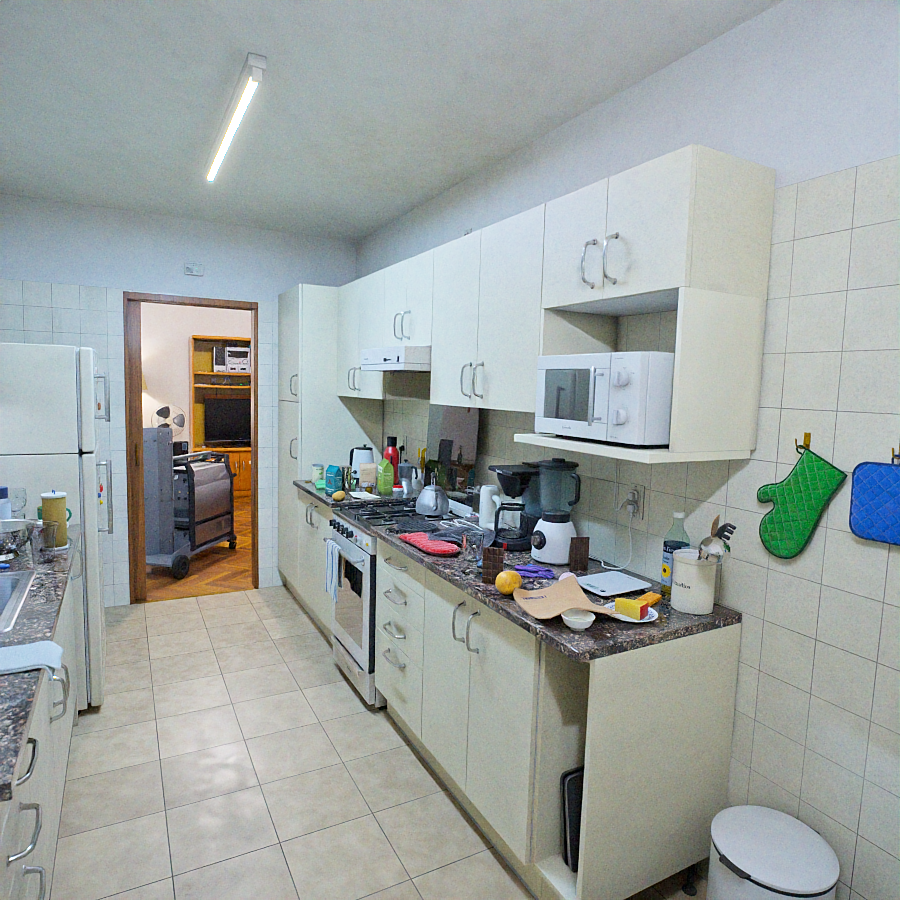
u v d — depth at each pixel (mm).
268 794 2251
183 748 2516
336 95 2251
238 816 2130
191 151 2842
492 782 1904
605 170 2237
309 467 3968
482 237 2365
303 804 2204
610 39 1835
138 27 1833
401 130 2550
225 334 8269
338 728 2703
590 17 1728
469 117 2407
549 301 2005
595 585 1926
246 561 5163
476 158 2842
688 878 1852
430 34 1838
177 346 8001
